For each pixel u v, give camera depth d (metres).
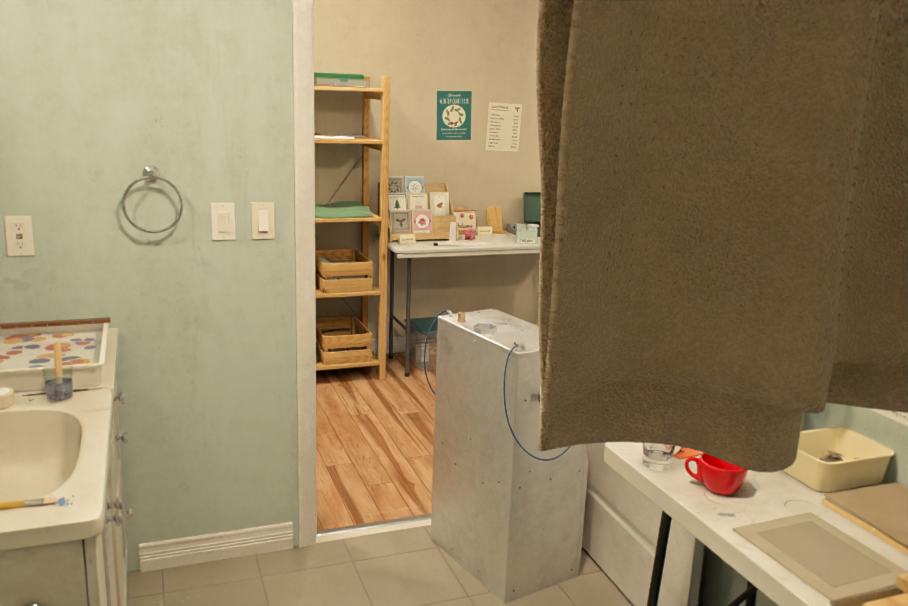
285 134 2.534
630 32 0.477
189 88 2.407
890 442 1.821
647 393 0.596
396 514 3.129
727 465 1.795
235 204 2.534
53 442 1.860
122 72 2.335
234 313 2.615
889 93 0.586
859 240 0.614
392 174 4.769
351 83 4.256
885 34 0.574
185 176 2.463
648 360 0.547
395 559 2.831
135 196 2.428
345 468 3.489
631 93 0.490
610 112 0.480
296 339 2.694
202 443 2.683
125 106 2.360
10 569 1.374
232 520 2.785
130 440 2.599
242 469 2.753
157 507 2.683
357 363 4.508
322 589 2.647
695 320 0.537
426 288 5.019
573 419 0.594
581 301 0.500
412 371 4.714
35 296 2.400
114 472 2.137
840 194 0.481
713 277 0.529
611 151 0.490
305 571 2.741
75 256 2.411
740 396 0.559
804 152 0.488
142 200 2.437
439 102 4.760
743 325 0.527
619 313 0.533
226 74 2.433
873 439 1.864
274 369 2.706
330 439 3.769
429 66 4.689
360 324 4.716
